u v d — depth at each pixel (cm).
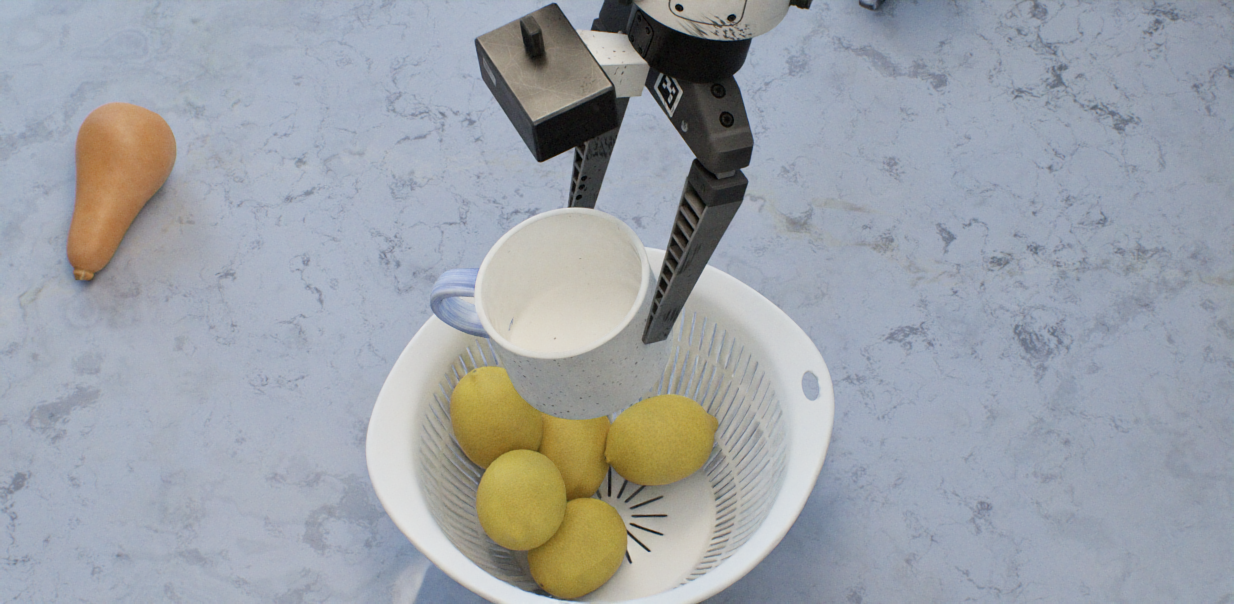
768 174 205.3
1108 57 209.5
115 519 192.7
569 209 167.1
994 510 190.3
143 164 202.1
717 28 148.6
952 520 190.1
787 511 177.3
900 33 211.4
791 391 182.4
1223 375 194.9
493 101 209.7
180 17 215.2
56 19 215.7
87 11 215.9
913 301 199.2
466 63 211.7
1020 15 211.9
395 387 183.0
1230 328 196.9
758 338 184.8
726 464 189.8
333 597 189.0
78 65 213.3
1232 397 194.0
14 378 199.0
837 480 192.0
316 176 206.9
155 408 197.2
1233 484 190.5
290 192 206.3
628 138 207.5
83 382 198.6
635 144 207.1
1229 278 199.0
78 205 202.0
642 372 166.0
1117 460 191.9
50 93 212.0
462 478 188.0
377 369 198.1
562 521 183.7
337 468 194.1
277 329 200.2
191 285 202.4
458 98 210.0
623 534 185.0
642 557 188.1
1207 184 203.3
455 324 170.4
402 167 207.0
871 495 191.3
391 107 209.8
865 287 199.9
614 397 166.0
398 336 199.5
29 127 210.4
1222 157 204.5
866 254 201.4
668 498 190.4
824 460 178.9
